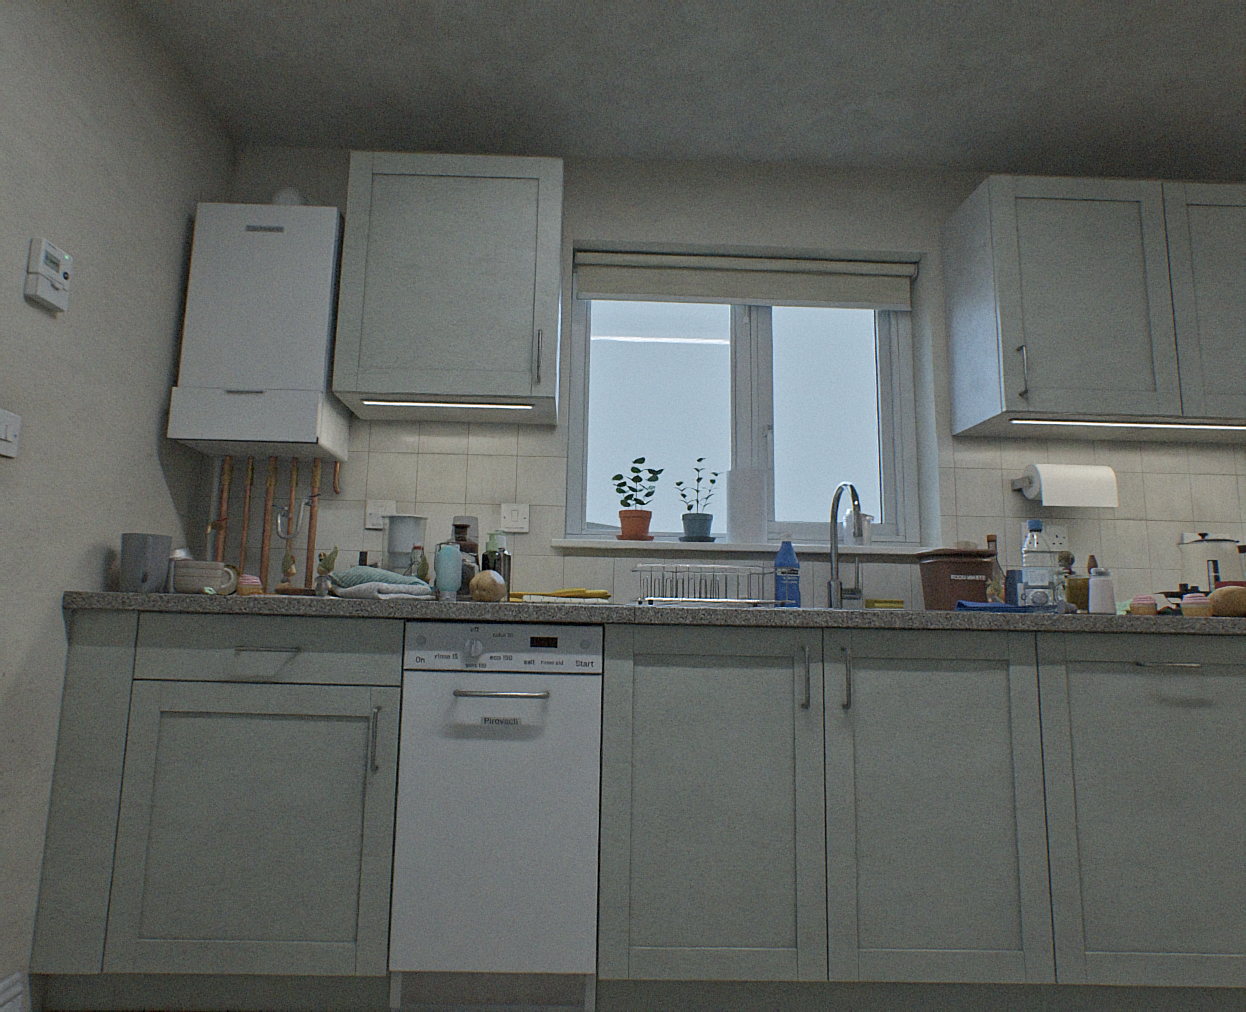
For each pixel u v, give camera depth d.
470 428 2.497
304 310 2.239
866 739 1.836
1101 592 1.885
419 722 1.807
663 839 1.790
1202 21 2.005
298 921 1.742
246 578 2.010
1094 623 1.844
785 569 2.061
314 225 2.278
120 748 1.780
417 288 2.234
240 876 1.752
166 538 1.948
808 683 1.809
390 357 2.201
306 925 1.741
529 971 1.733
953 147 2.553
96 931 1.721
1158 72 2.189
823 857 1.787
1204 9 1.966
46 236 1.702
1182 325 2.283
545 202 2.276
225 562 2.412
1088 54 2.124
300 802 1.780
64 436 1.780
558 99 2.362
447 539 2.205
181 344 2.302
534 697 1.783
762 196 2.652
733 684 1.847
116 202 1.957
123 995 1.762
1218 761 1.850
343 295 2.217
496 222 2.270
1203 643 1.884
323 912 1.746
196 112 2.352
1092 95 2.288
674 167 2.659
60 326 1.756
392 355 2.202
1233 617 1.942
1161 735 1.856
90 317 1.864
